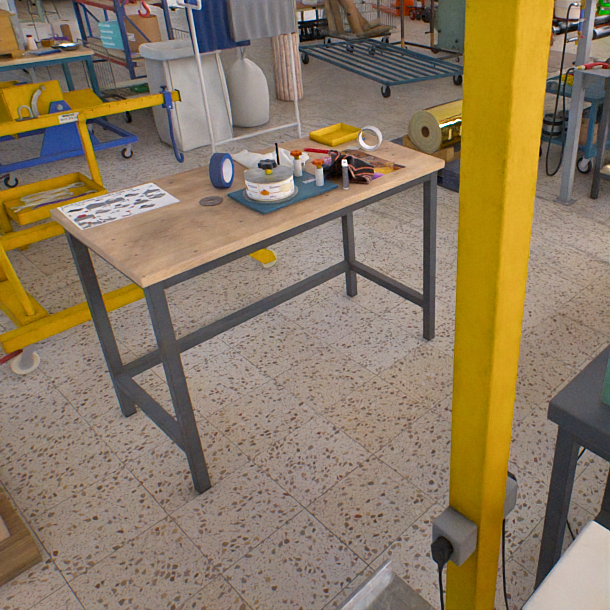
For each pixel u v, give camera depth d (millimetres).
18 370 2475
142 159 4587
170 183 2119
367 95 6291
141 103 3786
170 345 1745
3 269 2469
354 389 2486
